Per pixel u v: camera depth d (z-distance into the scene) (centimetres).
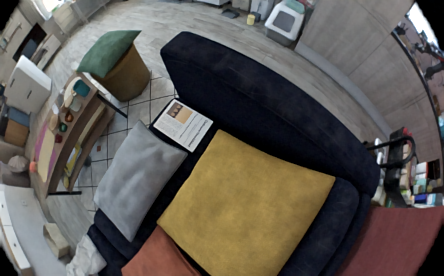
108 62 63.6
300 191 29.7
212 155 44.8
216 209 34.5
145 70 102.7
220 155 42.4
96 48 63.8
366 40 54.9
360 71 81.0
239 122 48.4
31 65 66.2
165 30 131.8
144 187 42.3
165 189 51.3
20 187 54.5
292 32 104.4
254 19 133.8
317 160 35.4
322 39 87.5
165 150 47.3
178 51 37.0
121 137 100.4
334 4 52.3
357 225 24.8
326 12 63.4
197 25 132.9
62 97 64.3
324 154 31.3
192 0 149.4
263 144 51.8
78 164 78.9
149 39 128.4
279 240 25.4
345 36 68.3
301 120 31.8
